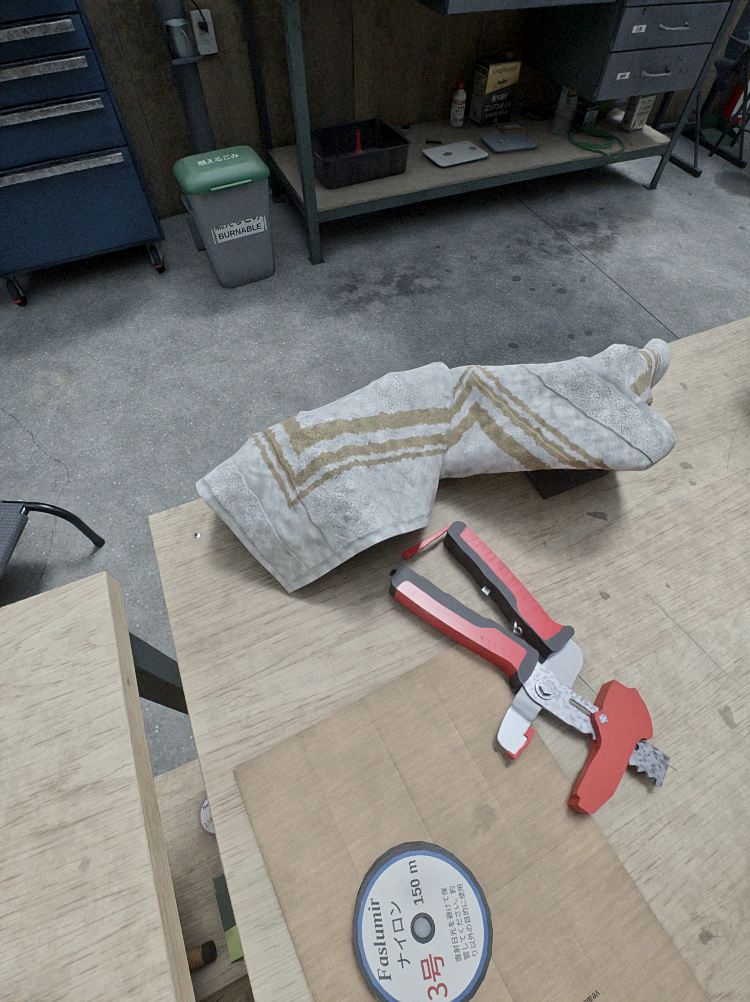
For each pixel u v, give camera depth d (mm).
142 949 236
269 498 360
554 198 2227
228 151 1554
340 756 336
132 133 1819
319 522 352
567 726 349
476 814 317
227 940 660
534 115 2247
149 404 1507
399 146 1794
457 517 444
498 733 332
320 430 344
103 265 1916
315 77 1912
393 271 1894
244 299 1794
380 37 1885
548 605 399
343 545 351
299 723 350
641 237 2054
